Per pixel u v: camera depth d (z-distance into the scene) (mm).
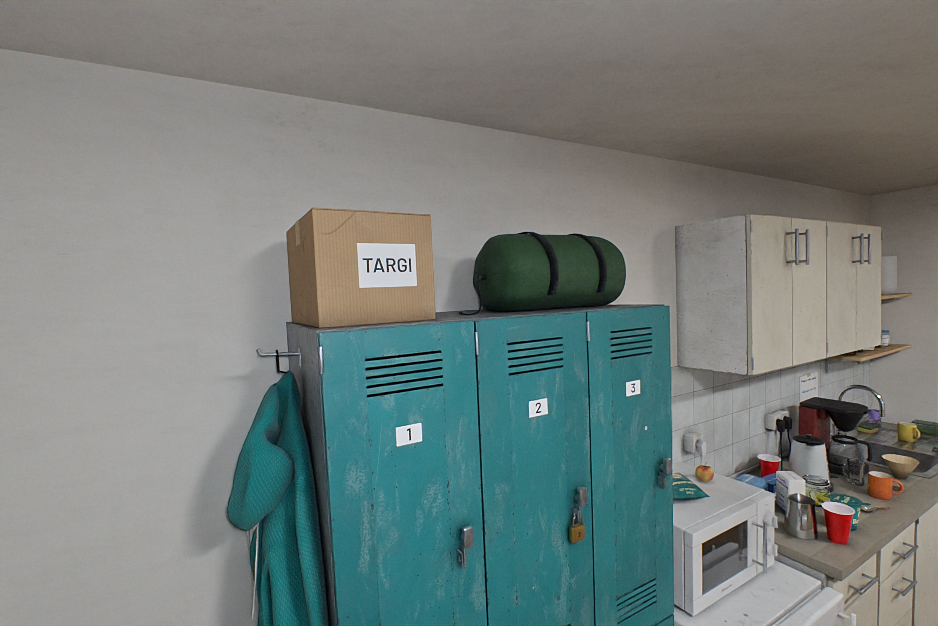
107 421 941
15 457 870
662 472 1154
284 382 891
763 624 1252
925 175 2288
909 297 2668
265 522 844
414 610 815
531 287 1058
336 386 736
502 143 1418
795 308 1750
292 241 972
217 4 756
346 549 751
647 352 1210
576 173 1574
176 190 993
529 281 1052
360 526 762
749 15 853
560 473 981
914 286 2644
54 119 886
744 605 1330
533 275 1052
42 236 882
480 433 876
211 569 1044
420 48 925
